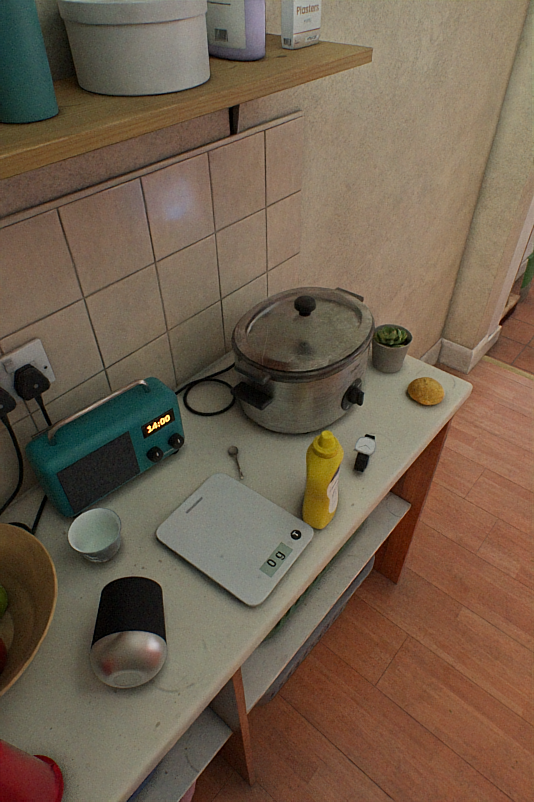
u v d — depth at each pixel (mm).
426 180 1659
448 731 1458
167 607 793
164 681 717
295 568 836
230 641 755
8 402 796
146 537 882
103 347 937
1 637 754
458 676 1562
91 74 615
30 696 705
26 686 715
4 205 705
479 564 1825
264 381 920
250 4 701
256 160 1024
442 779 1379
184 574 832
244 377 991
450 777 1382
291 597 807
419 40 1282
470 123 1720
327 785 1373
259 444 1031
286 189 1134
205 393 1141
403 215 1644
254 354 952
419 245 1848
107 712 690
